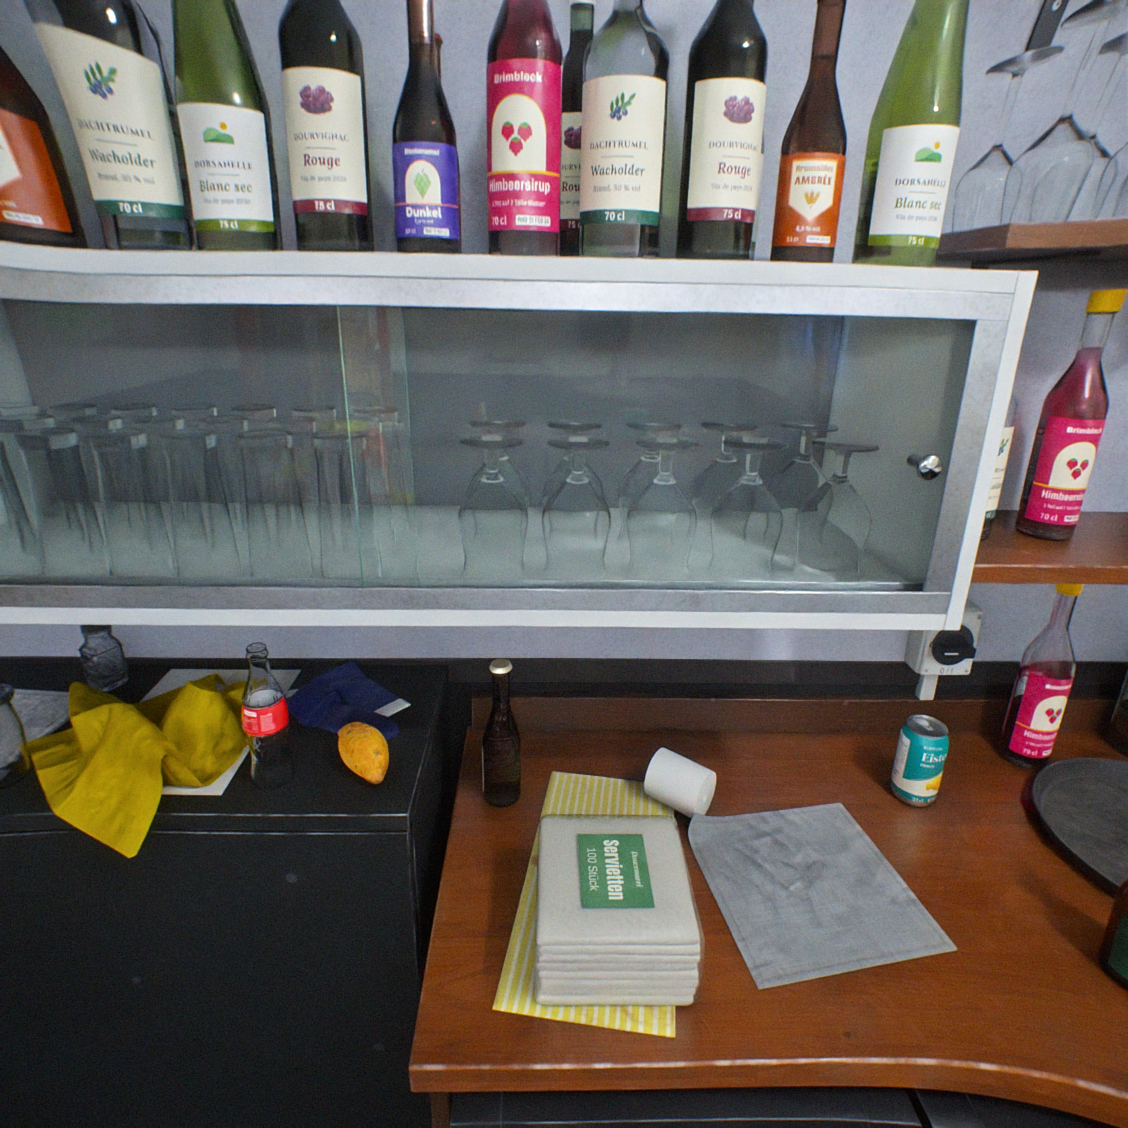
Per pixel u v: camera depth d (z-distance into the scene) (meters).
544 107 0.618
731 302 0.607
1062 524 0.921
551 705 1.147
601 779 1.047
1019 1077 0.675
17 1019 0.892
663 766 0.976
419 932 0.897
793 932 0.805
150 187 0.625
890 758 1.117
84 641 1.105
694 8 0.845
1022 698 1.074
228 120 0.606
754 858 0.911
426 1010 0.708
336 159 0.626
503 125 0.622
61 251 0.578
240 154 0.618
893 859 0.914
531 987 0.733
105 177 0.616
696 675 1.151
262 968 0.885
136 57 0.602
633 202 0.640
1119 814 0.998
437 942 0.784
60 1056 0.917
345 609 0.695
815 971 0.757
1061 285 0.966
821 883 0.873
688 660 1.143
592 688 1.161
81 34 0.585
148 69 0.609
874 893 0.859
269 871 0.832
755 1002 0.724
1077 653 1.165
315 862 0.829
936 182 0.637
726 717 1.164
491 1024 0.696
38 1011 0.891
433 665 1.130
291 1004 0.908
